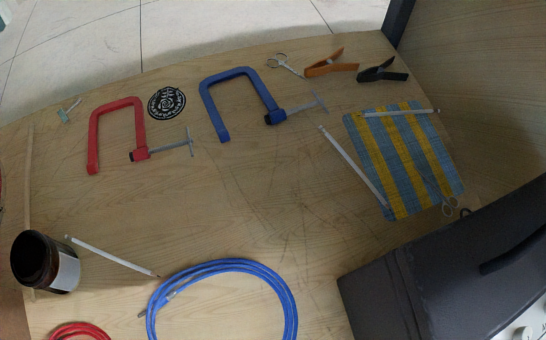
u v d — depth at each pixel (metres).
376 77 0.591
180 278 0.436
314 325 0.419
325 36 0.657
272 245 0.470
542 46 0.295
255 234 0.476
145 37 0.940
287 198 0.500
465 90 0.517
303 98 0.581
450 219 0.483
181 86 0.594
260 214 0.490
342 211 0.491
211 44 0.916
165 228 0.479
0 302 0.343
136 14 1.001
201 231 0.478
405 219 0.485
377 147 0.538
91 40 0.952
